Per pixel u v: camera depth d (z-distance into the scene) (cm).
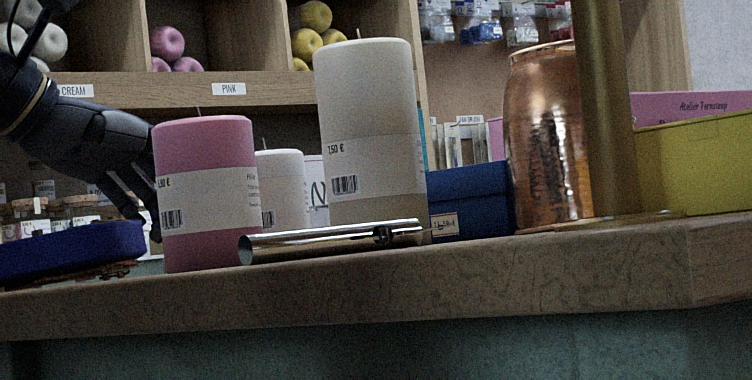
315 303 69.9
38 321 92.3
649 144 76.8
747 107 122.8
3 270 104.9
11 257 104.5
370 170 95.4
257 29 290.8
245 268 74.5
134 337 95.0
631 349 60.1
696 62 412.2
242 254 79.5
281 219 103.9
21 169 276.0
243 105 274.4
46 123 114.5
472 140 352.3
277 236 79.7
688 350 58.2
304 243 80.3
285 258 79.9
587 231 56.5
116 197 123.1
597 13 69.8
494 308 60.4
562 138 92.5
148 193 123.1
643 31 380.2
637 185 70.0
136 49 265.3
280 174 104.1
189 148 95.1
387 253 65.8
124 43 268.4
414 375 73.7
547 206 93.0
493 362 69.2
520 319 67.6
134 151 120.9
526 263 58.8
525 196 94.3
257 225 97.0
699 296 52.7
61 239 103.7
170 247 96.1
